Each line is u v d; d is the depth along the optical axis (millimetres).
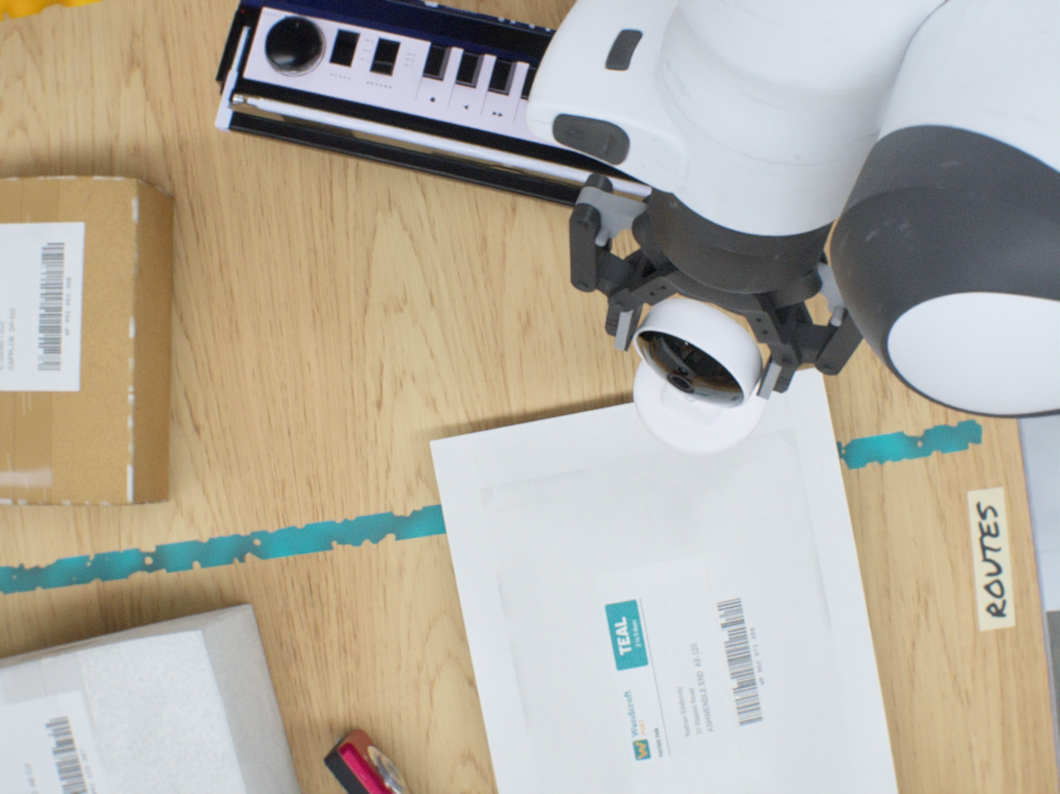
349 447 961
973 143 415
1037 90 421
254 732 865
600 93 559
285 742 940
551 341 962
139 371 889
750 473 906
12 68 982
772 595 897
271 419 963
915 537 950
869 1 451
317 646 954
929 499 951
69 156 977
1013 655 944
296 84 866
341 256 969
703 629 885
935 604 947
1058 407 444
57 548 961
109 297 880
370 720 950
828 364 680
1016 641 944
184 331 968
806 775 890
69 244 883
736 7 469
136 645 818
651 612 885
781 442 917
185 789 811
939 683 944
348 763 893
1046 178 404
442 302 965
